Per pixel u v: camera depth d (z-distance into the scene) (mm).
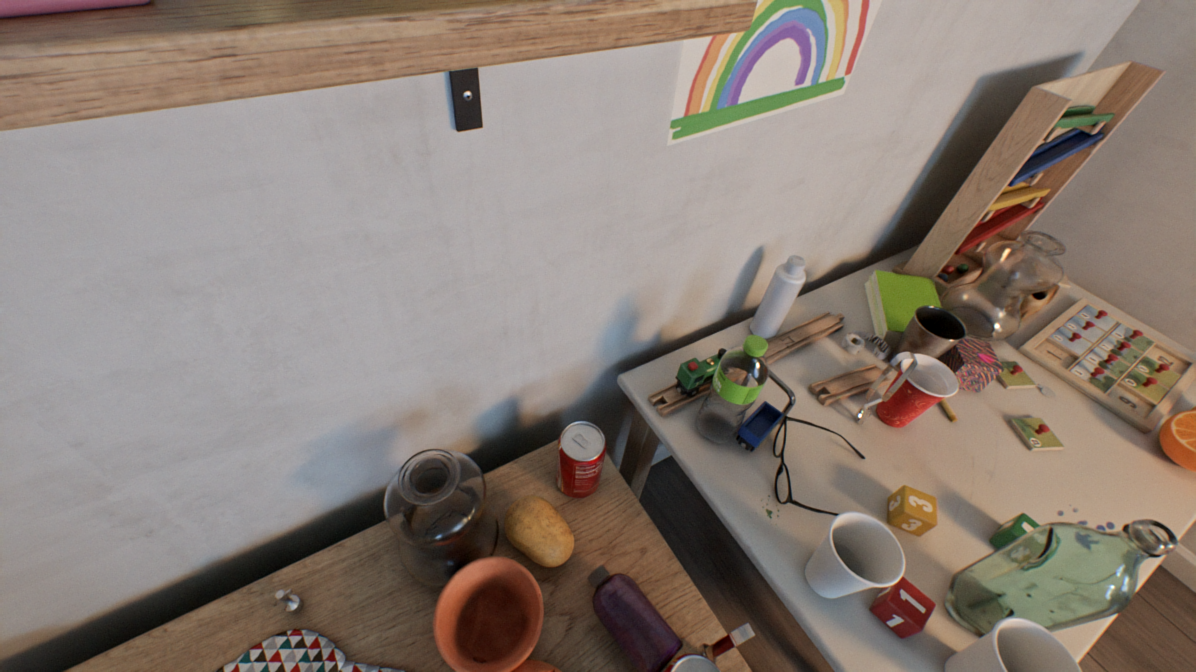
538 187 527
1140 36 975
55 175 323
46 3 153
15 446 429
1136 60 990
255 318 463
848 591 577
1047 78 982
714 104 572
